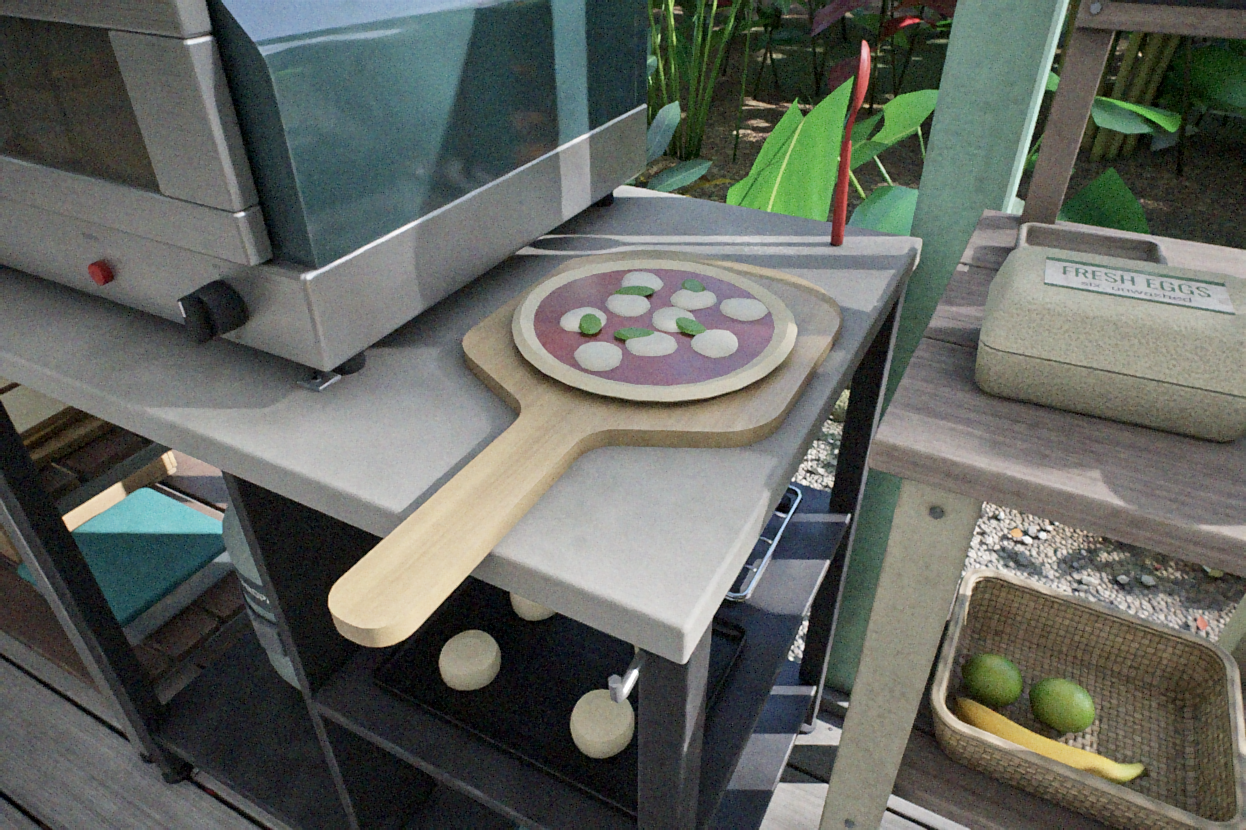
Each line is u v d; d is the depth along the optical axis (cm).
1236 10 60.5
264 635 103.4
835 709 128.8
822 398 59.8
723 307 65.9
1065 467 46.6
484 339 64.3
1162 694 82.6
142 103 49.7
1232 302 47.9
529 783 72.1
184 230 54.3
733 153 404.0
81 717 130.1
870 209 194.5
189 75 46.4
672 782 54.1
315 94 49.8
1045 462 47.0
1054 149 71.7
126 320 70.2
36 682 135.6
